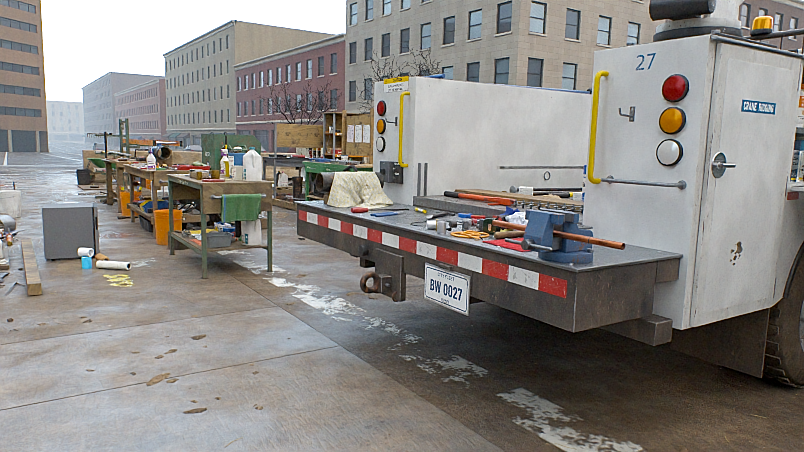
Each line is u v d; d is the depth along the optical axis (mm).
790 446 2425
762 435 2511
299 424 2488
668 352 3502
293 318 3966
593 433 2481
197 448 2277
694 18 2347
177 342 3445
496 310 4291
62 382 2853
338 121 11510
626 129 2410
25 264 4984
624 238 2445
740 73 2210
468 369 3147
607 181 2414
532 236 1982
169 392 2769
